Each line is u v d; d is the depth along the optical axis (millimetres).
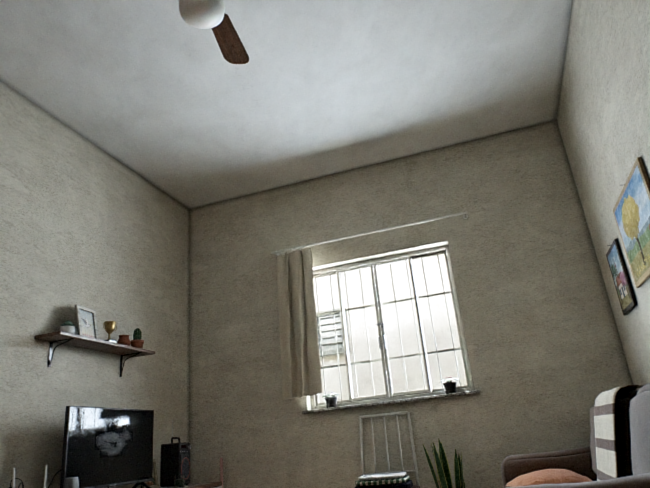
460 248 3782
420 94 3423
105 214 3589
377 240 4014
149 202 4123
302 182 4403
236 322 4185
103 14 2570
